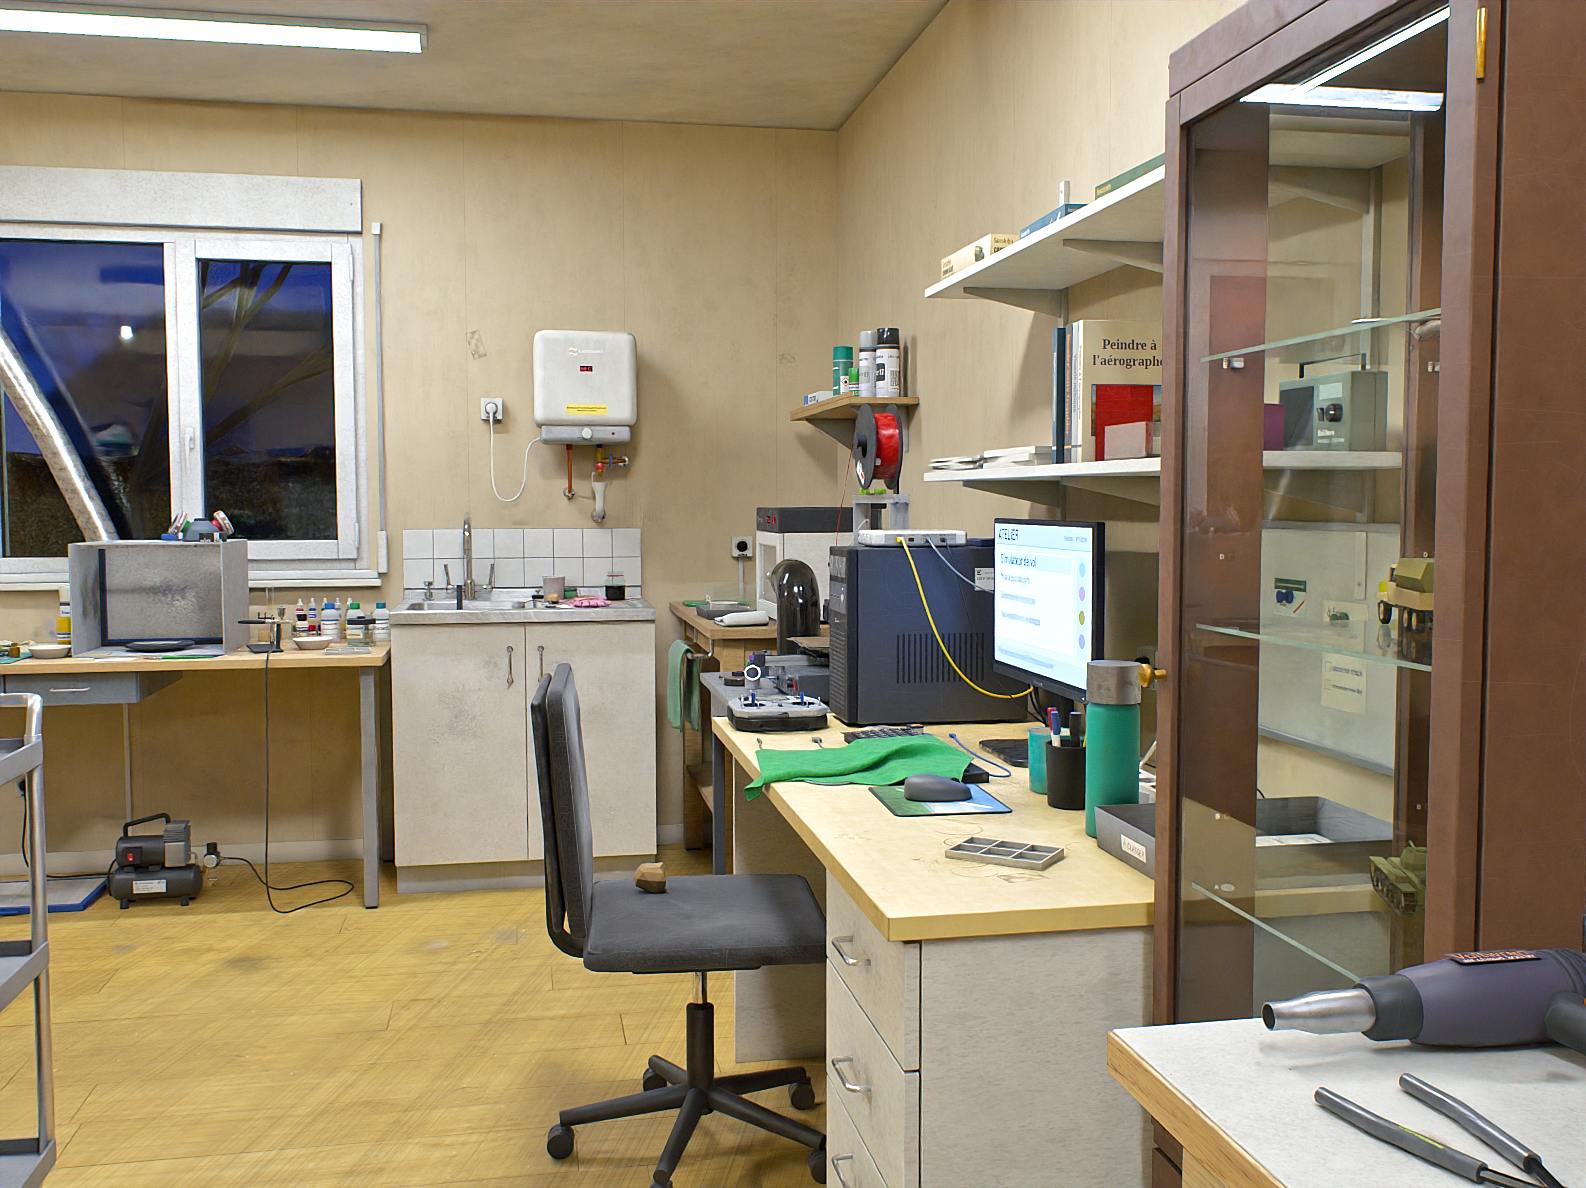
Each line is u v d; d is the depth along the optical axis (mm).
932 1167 1601
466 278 4717
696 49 4022
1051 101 2952
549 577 4635
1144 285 2525
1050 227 2282
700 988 2611
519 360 4766
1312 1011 909
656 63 4150
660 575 4899
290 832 4719
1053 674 2466
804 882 2803
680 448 4885
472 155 4697
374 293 4665
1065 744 2160
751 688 3443
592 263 4792
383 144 4642
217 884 4451
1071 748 2088
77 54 4056
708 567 4929
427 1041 3158
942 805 2119
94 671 3956
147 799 4628
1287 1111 837
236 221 4555
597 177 4777
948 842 1903
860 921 1790
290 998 3432
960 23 3548
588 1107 2608
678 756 4949
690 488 4900
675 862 4712
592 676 4345
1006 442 3254
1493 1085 873
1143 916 1621
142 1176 2530
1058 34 2909
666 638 4916
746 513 4943
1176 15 2389
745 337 4904
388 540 4721
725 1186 2489
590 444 4735
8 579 4500
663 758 4940
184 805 4651
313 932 3955
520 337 4762
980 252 2712
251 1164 2575
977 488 2872
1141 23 2523
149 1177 2526
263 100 4526
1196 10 2318
